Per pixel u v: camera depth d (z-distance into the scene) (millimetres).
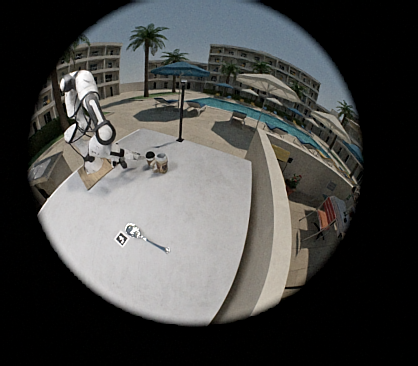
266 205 579
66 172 787
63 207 270
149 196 540
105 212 394
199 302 137
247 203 563
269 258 260
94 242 243
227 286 201
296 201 1498
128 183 580
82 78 195
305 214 1206
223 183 678
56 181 522
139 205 485
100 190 486
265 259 278
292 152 1429
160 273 240
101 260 189
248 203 563
